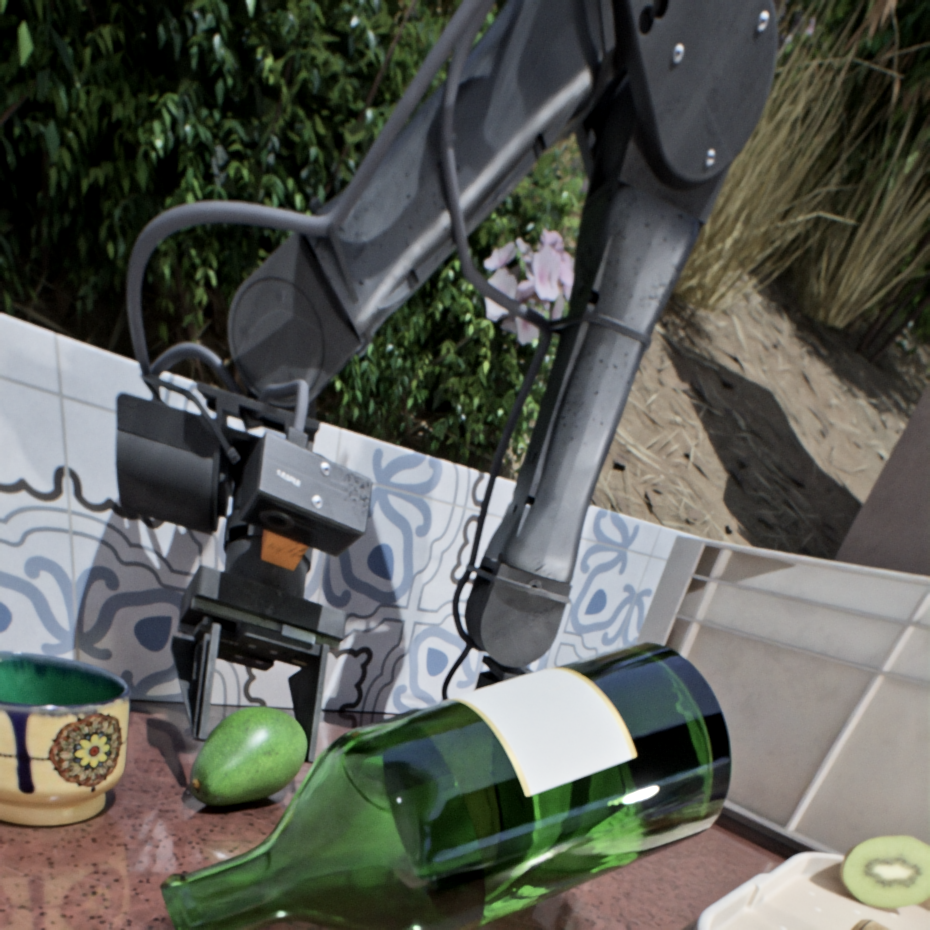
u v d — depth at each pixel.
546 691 0.290
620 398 0.432
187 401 0.470
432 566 0.626
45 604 0.494
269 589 0.420
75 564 0.490
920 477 1.237
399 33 0.616
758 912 0.428
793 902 0.455
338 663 0.634
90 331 0.761
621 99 0.388
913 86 2.086
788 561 0.554
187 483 0.417
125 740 0.366
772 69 0.357
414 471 0.571
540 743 0.274
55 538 0.476
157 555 0.512
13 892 0.302
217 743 0.401
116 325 0.777
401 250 0.379
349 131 0.639
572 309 0.431
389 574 0.610
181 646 0.464
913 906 0.496
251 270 0.670
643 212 0.384
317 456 0.367
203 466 0.414
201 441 0.409
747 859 0.544
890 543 1.281
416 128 0.359
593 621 0.759
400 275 0.385
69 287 0.748
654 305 0.409
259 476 0.356
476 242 0.790
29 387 0.429
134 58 0.667
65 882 0.317
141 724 0.517
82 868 0.330
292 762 0.423
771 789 0.595
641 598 0.775
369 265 0.378
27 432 0.440
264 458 0.355
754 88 0.360
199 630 0.433
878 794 0.532
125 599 0.518
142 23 0.611
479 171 0.368
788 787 0.584
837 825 0.559
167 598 0.531
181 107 0.624
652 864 0.492
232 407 0.402
